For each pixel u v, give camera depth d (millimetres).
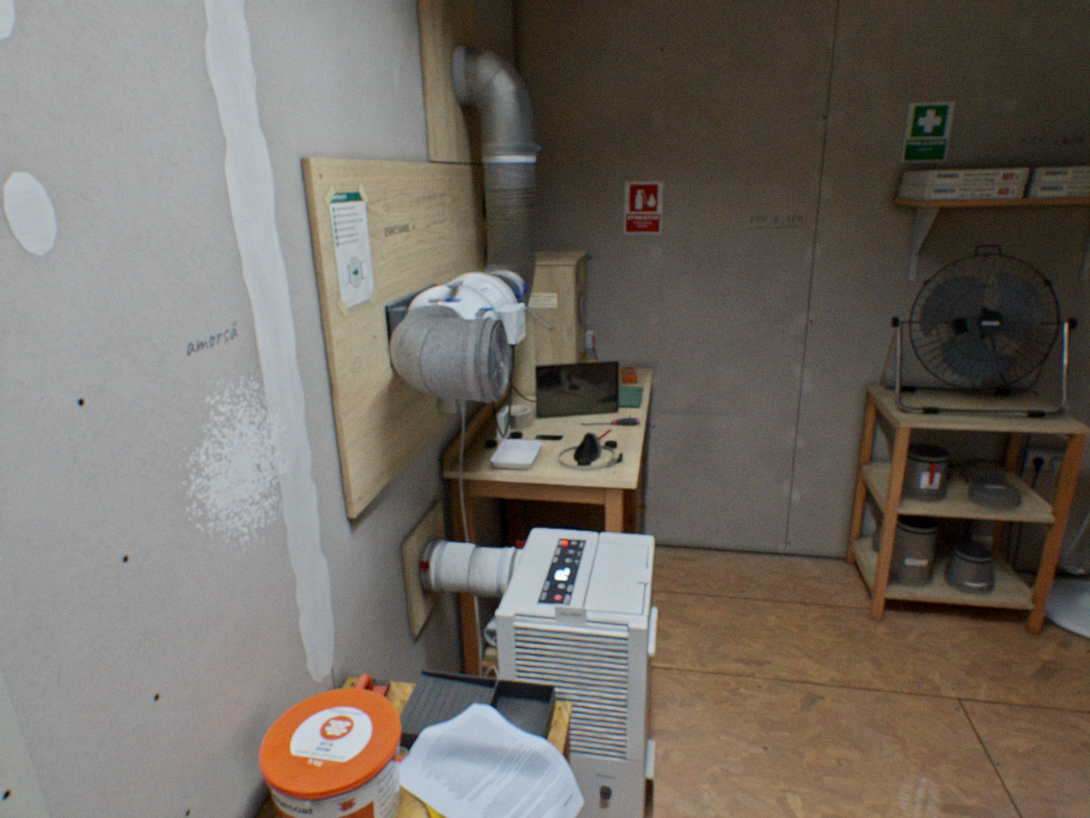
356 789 986
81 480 760
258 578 1096
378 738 1055
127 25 800
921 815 1813
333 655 1353
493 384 1349
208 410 964
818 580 2866
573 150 2693
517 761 1163
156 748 888
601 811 1625
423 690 1317
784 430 2887
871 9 2365
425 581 1756
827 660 2396
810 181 2570
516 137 1911
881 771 1948
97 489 782
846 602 2715
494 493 1965
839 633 2534
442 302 1454
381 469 1502
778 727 2113
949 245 2550
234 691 1045
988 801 1847
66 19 722
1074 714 2131
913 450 2594
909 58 2389
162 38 855
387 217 1486
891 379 2740
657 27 2505
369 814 1022
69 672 754
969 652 2416
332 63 1268
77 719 766
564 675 1532
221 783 1022
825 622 2598
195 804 966
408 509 1714
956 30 2339
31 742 711
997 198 2206
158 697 887
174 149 881
